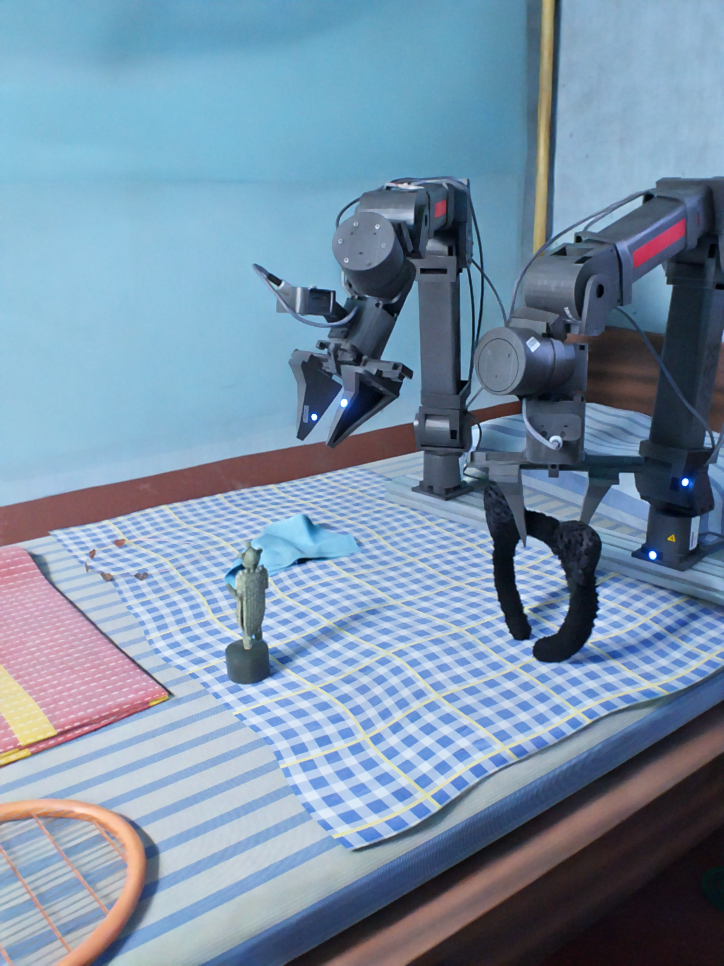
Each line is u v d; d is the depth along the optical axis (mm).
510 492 816
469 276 1158
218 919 552
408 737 741
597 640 900
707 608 965
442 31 1502
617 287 787
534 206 1746
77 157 1188
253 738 744
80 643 899
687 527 993
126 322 1293
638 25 1476
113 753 724
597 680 823
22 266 1181
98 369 1285
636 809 751
